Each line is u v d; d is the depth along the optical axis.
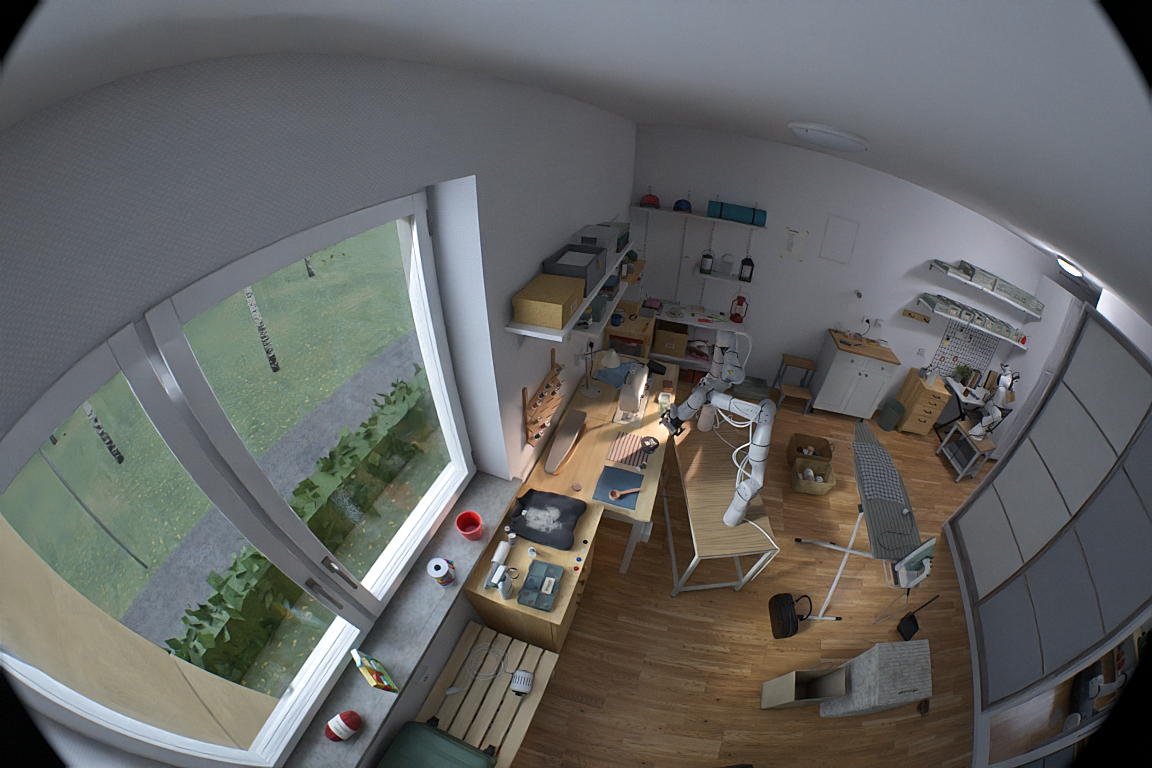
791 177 2.555
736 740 1.114
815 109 0.775
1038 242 1.110
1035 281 1.688
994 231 1.797
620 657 1.625
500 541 1.414
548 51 0.594
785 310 3.224
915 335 2.746
